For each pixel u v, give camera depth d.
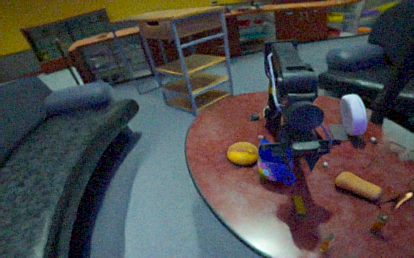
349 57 1.535
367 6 3.891
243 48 3.574
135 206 1.370
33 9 5.229
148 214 1.307
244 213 0.659
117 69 3.486
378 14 3.707
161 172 1.587
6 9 5.152
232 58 3.538
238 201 0.697
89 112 1.616
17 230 0.807
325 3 3.530
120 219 1.305
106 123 1.478
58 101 1.628
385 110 0.874
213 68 3.275
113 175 1.637
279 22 3.347
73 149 1.236
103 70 3.147
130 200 1.416
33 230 0.799
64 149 1.250
